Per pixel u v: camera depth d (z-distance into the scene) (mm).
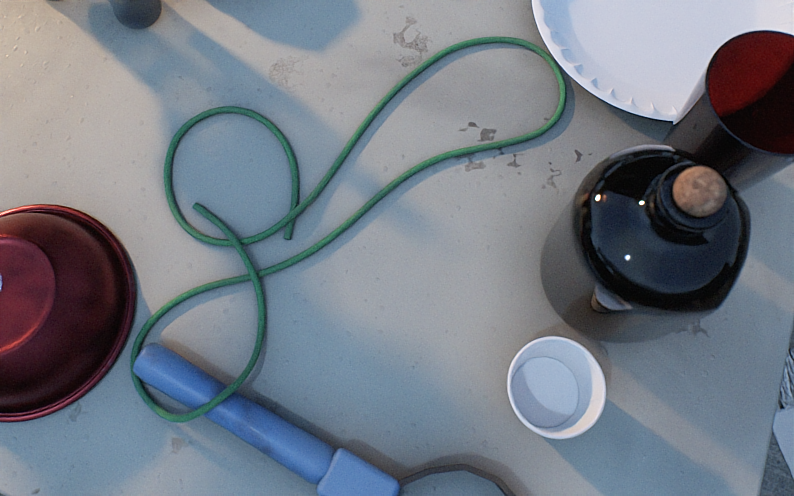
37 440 578
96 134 663
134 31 698
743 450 570
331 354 597
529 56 684
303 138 660
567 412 574
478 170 648
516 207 636
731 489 561
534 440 574
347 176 647
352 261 622
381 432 577
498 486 554
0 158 657
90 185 647
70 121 668
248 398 587
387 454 572
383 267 620
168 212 638
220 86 678
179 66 685
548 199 638
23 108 672
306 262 622
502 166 649
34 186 648
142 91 677
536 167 648
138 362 572
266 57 687
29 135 664
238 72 682
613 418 579
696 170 421
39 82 681
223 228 625
